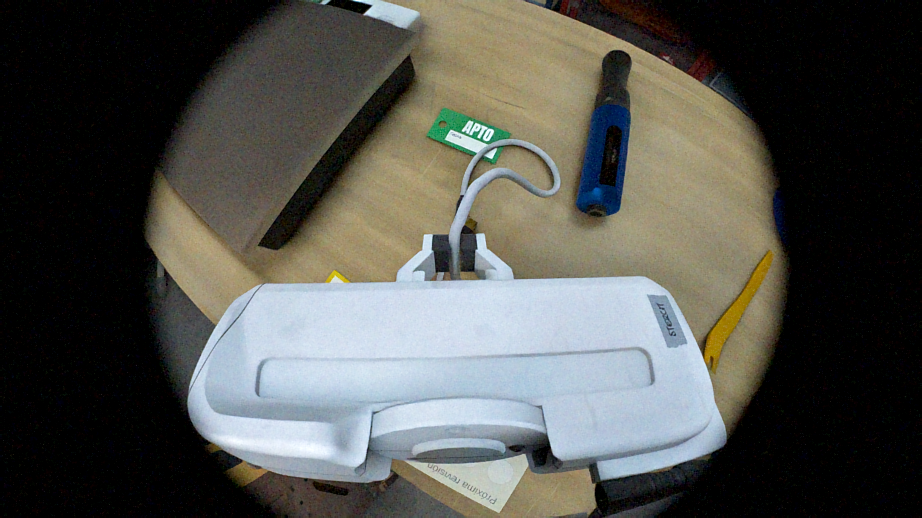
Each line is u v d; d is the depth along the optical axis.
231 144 0.273
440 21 0.365
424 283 0.125
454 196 0.315
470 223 0.296
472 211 0.311
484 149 0.312
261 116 0.276
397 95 0.345
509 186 0.313
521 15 0.358
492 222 0.307
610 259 0.291
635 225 0.295
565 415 0.084
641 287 0.123
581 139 0.317
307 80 0.279
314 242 0.317
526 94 0.333
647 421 0.081
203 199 0.263
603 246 0.294
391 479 1.003
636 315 0.112
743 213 0.288
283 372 0.095
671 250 0.288
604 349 0.101
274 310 0.111
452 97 0.339
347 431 0.075
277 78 0.284
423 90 0.344
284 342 0.101
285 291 0.119
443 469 0.264
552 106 0.328
